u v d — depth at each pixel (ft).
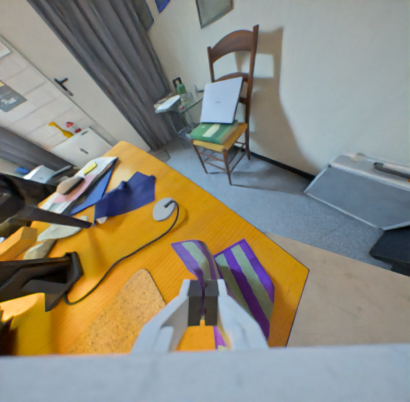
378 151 1.847
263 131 3.231
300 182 3.146
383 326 0.460
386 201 1.792
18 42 3.514
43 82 4.139
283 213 2.856
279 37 1.836
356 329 0.476
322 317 0.518
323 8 1.408
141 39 4.273
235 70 2.698
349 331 0.478
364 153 1.940
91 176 1.621
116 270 0.770
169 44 3.734
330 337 0.485
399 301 0.479
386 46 1.281
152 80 4.983
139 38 4.013
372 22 1.254
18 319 0.804
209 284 0.240
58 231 1.182
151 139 6.460
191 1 2.438
